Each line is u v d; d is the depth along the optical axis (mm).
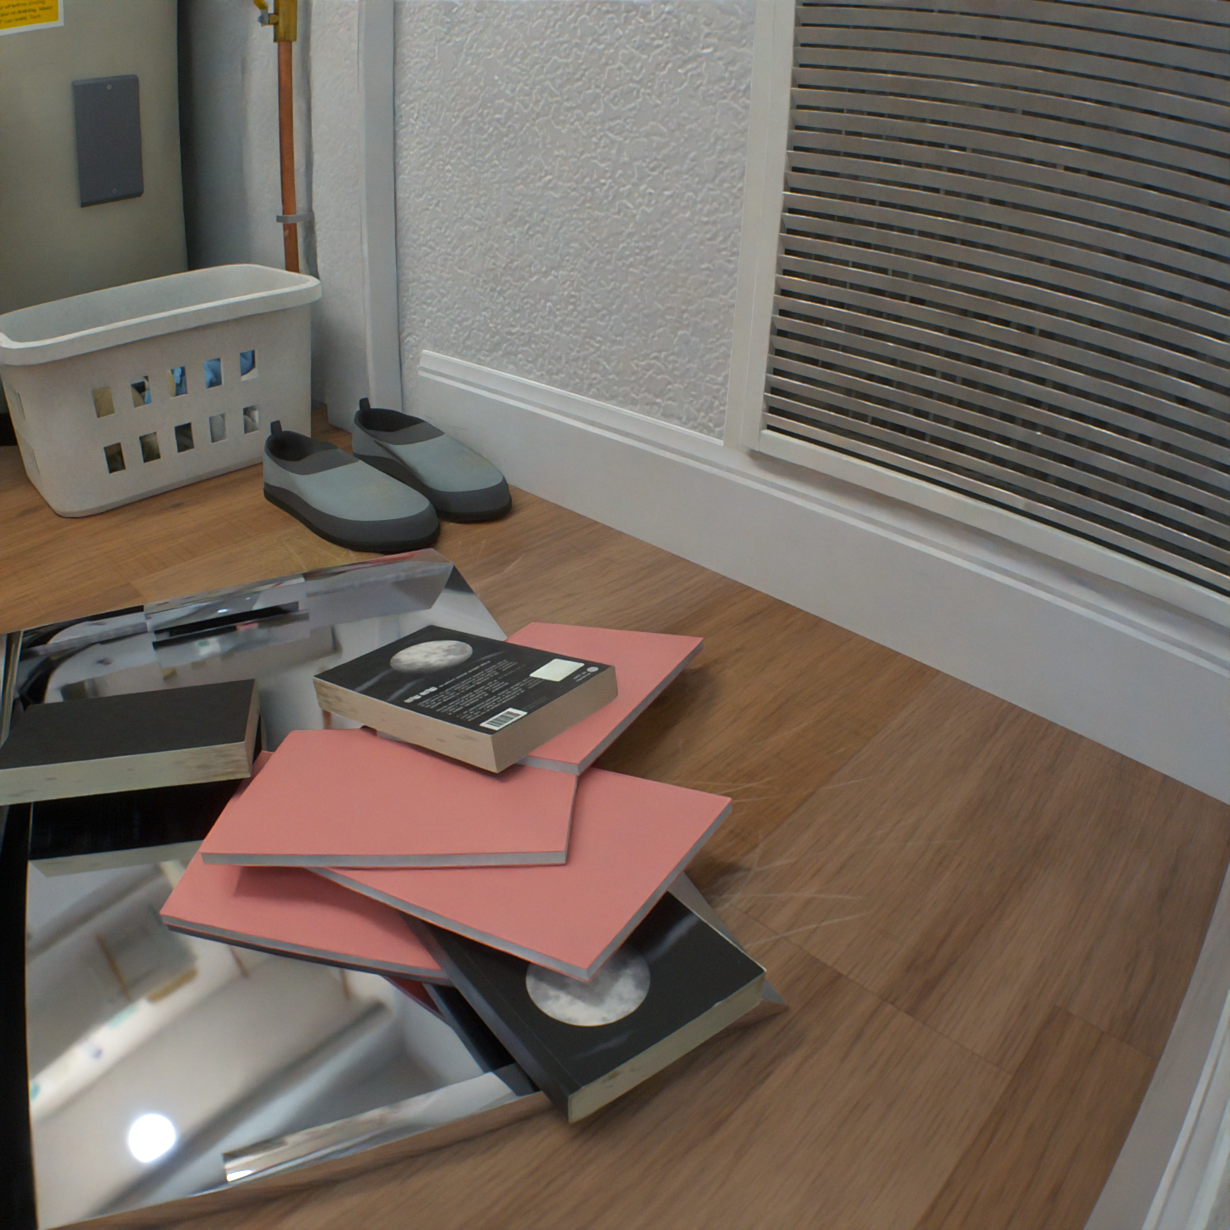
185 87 1442
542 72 890
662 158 834
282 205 1249
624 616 878
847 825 633
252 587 853
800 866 597
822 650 836
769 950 534
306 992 490
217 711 654
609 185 891
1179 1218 252
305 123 1217
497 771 577
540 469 1102
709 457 921
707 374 897
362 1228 368
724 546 944
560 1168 406
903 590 811
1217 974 415
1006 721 744
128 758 582
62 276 1213
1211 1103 297
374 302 1176
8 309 1204
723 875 590
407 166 1095
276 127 1273
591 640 786
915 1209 379
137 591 889
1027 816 639
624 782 587
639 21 784
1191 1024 412
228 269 1293
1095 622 687
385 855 512
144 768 587
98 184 1179
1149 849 602
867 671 807
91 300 1162
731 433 895
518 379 1086
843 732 728
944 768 689
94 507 1042
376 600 886
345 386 1281
